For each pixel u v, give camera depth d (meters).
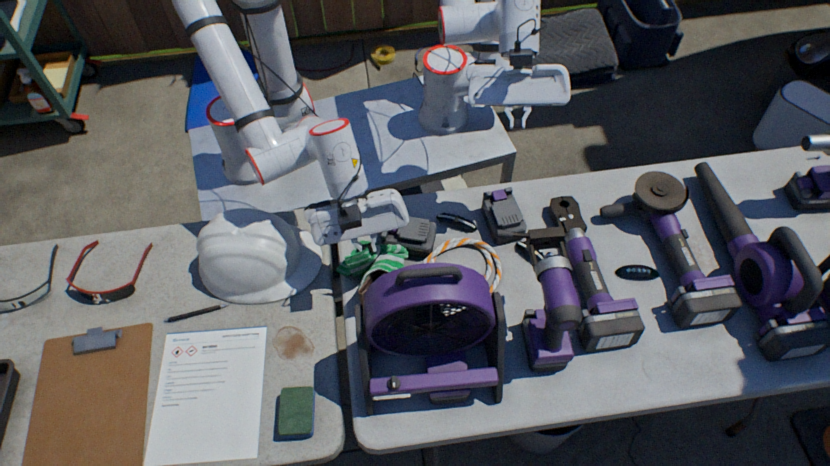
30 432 1.181
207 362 1.259
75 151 2.605
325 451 1.153
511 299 1.329
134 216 2.402
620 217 1.448
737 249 1.331
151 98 2.783
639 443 1.869
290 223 1.457
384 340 1.137
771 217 1.439
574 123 2.642
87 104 2.768
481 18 1.242
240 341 1.284
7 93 2.629
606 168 2.494
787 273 1.199
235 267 1.268
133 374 1.245
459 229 1.437
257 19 1.299
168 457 1.152
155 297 1.349
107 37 2.816
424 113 1.702
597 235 1.420
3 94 2.603
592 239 1.414
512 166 1.730
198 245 1.315
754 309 1.304
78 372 1.249
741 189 1.488
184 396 1.219
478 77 1.191
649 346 1.260
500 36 1.181
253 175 1.608
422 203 1.483
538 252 1.375
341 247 1.415
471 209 1.470
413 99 1.802
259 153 1.170
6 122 2.515
